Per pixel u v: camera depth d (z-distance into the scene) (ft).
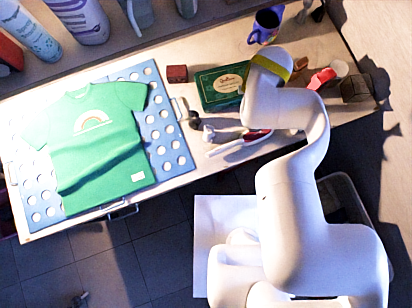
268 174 1.105
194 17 1.906
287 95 1.364
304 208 0.974
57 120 2.988
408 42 2.380
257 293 1.450
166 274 5.190
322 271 0.855
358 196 3.940
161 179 2.858
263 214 1.051
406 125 2.769
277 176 1.073
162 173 2.871
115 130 2.925
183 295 5.109
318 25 3.231
